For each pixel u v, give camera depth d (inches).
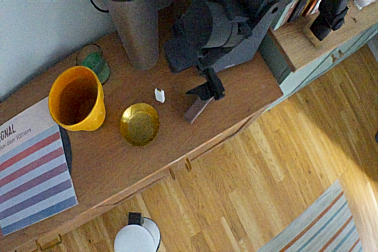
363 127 49.31
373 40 54.83
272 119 48.33
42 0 17.20
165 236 41.04
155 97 23.82
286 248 40.85
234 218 42.50
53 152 21.41
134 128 22.72
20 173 20.52
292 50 22.76
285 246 40.96
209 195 43.52
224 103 24.02
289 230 41.87
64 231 29.08
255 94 24.50
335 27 19.22
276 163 45.77
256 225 42.25
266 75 25.24
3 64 20.08
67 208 20.05
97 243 39.81
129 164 21.86
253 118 30.35
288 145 46.93
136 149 22.29
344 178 45.44
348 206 43.54
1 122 22.14
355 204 43.79
